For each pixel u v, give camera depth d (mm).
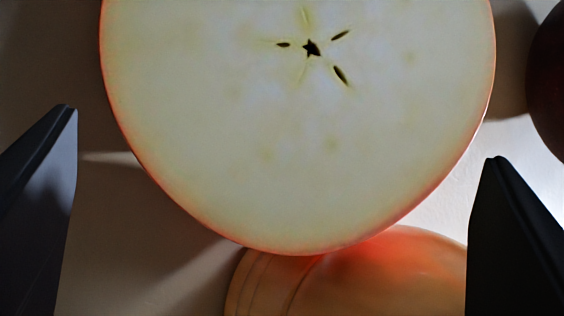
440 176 154
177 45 135
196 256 178
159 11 133
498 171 102
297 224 143
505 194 97
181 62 135
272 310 170
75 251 161
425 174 152
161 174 134
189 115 136
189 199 136
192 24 136
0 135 150
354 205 147
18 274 86
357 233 148
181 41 135
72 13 156
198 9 136
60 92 156
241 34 139
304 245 144
